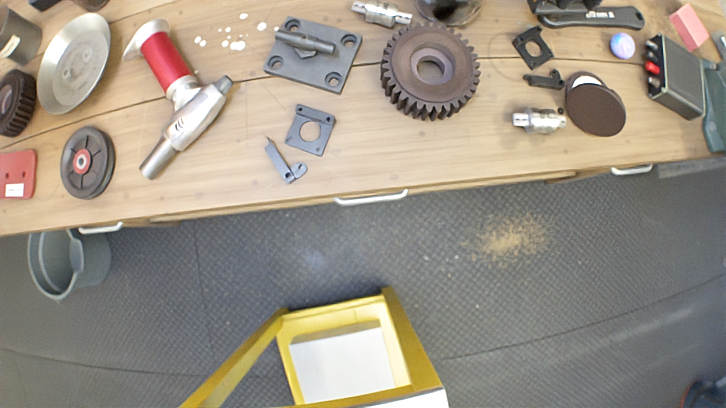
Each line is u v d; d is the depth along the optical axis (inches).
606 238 51.72
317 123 16.05
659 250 51.76
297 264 50.85
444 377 50.16
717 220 52.34
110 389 48.89
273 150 15.57
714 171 52.93
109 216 15.76
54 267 45.19
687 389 50.07
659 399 50.05
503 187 51.91
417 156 16.14
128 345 49.54
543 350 50.56
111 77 16.19
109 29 16.37
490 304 50.90
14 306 49.16
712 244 52.03
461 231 51.45
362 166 16.08
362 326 43.00
